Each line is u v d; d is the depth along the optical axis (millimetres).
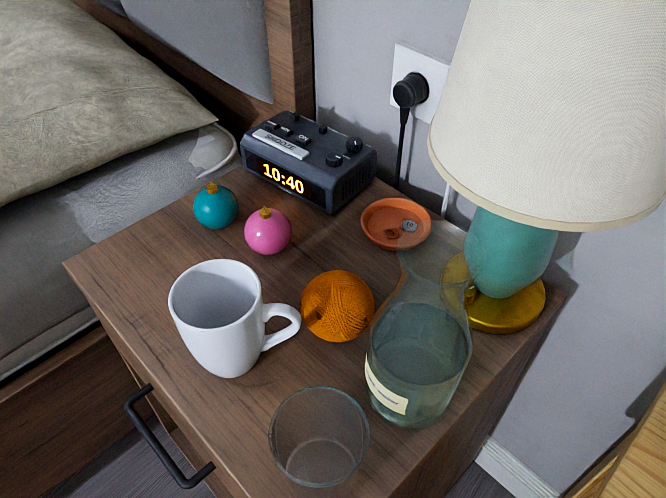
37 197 721
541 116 323
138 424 565
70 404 805
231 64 797
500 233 469
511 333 539
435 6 556
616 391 657
